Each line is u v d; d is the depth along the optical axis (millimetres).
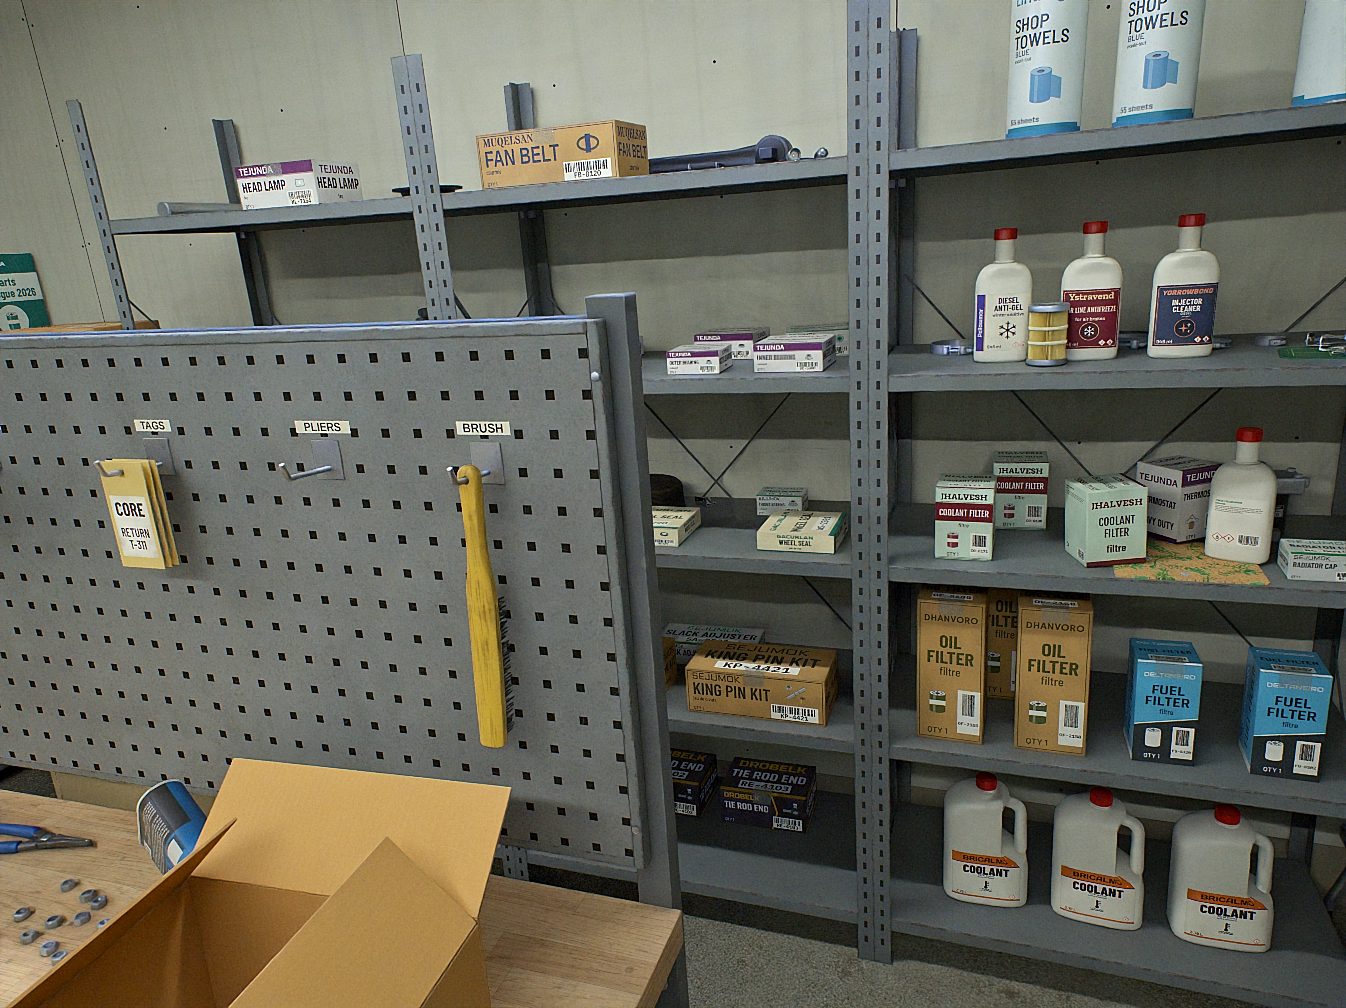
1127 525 1744
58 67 2750
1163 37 1537
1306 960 1916
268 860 858
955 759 1921
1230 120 1463
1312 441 1967
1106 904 2006
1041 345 1706
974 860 2079
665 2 2140
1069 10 1574
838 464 2314
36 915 1101
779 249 2212
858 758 1991
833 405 2275
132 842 1222
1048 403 2112
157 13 2590
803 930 2231
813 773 2466
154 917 838
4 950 1049
